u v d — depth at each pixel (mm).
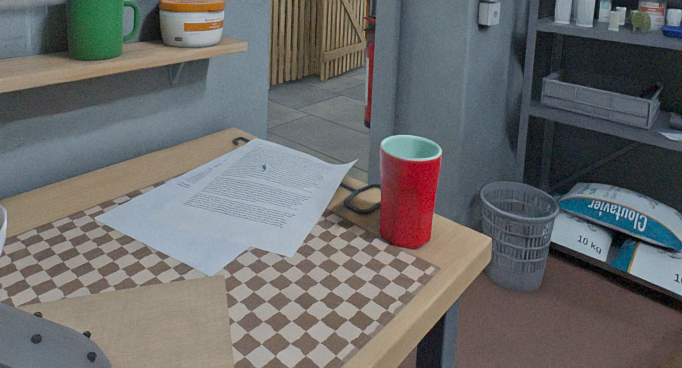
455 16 1854
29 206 666
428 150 649
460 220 1956
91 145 784
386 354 453
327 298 514
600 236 1943
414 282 546
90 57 679
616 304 1773
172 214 656
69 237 599
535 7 1997
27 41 697
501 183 2022
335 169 813
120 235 608
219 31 823
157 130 871
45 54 708
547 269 1954
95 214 652
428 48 1939
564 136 2353
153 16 841
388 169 604
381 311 500
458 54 1856
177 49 777
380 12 2027
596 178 2272
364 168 2780
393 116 2060
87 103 771
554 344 1577
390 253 596
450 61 1880
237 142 897
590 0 1936
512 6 2141
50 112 731
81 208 667
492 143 2132
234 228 630
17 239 592
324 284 535
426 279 551
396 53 2023
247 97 1024
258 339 457
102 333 450
